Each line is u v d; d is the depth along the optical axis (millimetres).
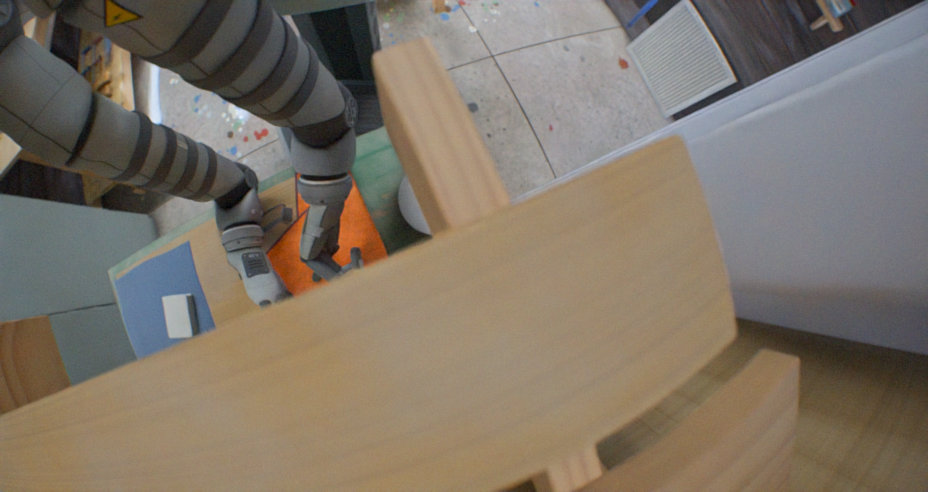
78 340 709
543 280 59
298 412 59
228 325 60
